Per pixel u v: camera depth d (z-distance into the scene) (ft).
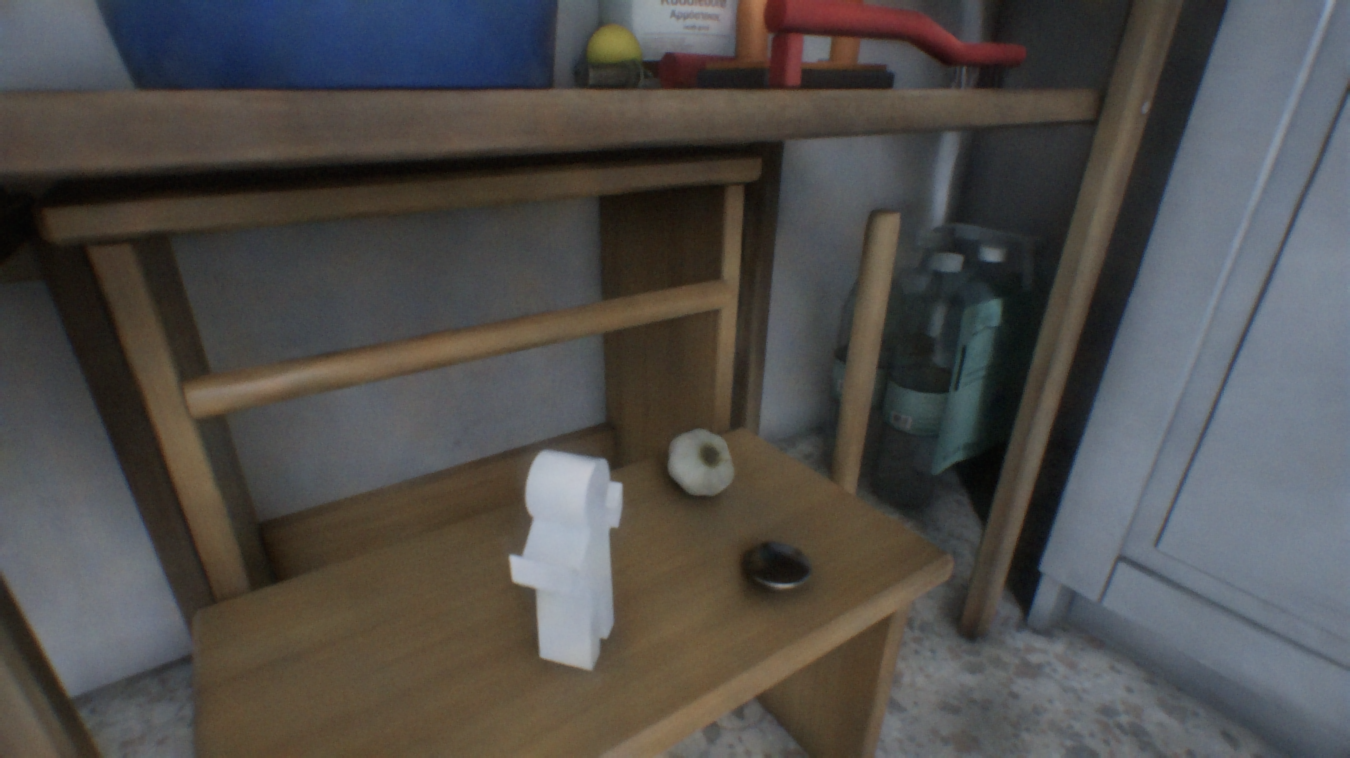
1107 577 1.856
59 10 1.400
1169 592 1.722
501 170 1.187
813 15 1.093
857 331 1.731
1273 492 1.496
